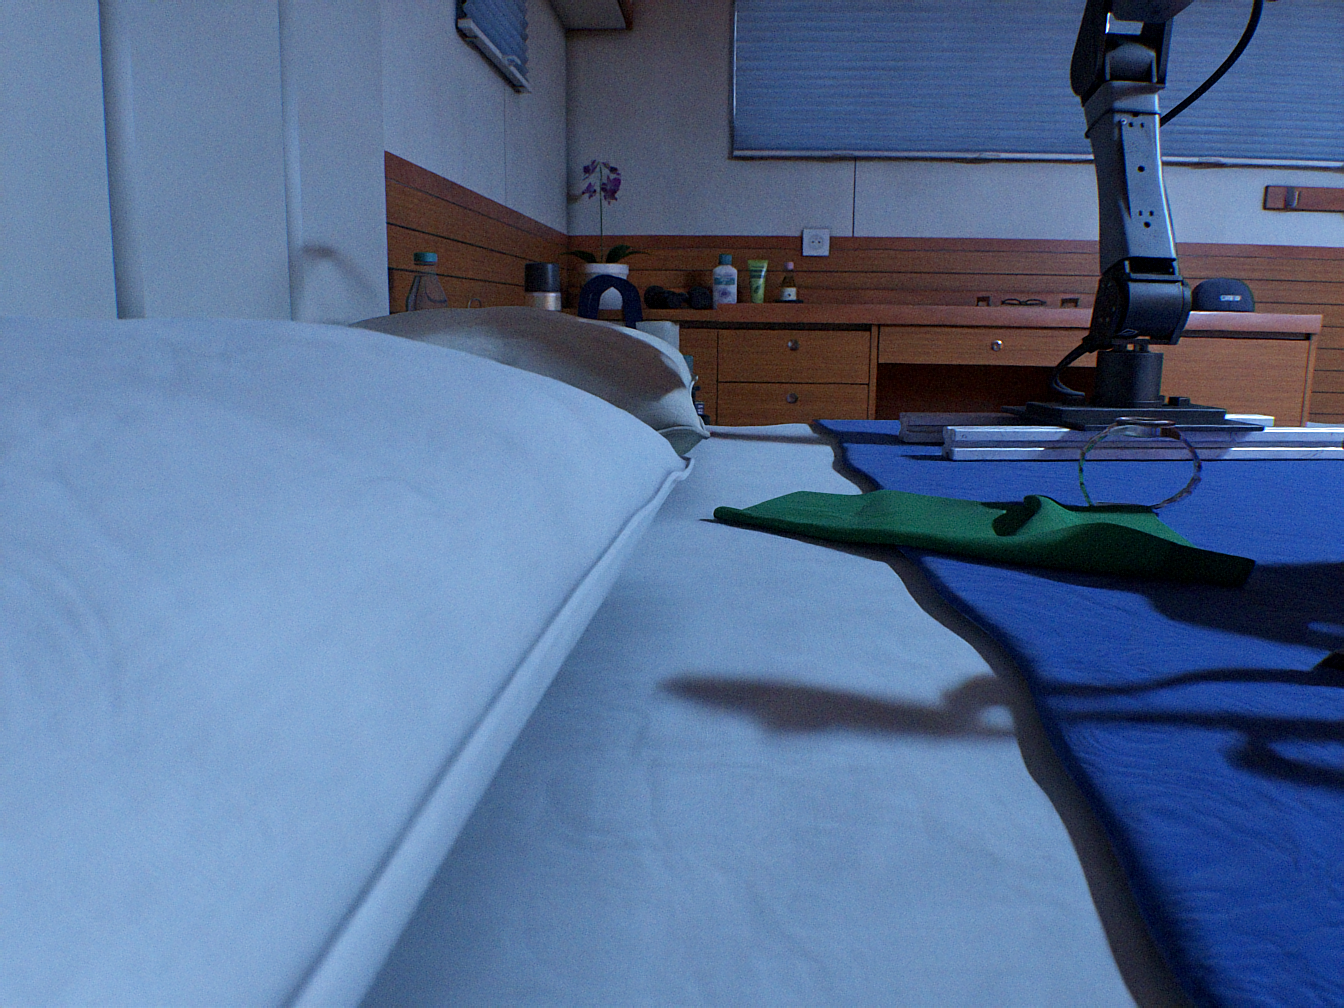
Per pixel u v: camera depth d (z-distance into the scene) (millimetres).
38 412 140
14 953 74
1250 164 2844
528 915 228
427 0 1625
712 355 2606
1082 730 317
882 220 2968
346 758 132
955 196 2940
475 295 1991
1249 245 2901
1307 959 199
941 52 2844
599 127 2977
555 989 202
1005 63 2837
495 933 221
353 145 1190
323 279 1117
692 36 2909
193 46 825
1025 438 919
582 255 2746
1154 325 952
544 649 226
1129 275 935
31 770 87
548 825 269
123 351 221
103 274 717
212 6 852
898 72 2865
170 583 115
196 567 120
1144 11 928
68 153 671
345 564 156
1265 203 2866
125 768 95
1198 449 938
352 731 135
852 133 2908
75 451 130
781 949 216
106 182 716
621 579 523
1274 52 2776
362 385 243
